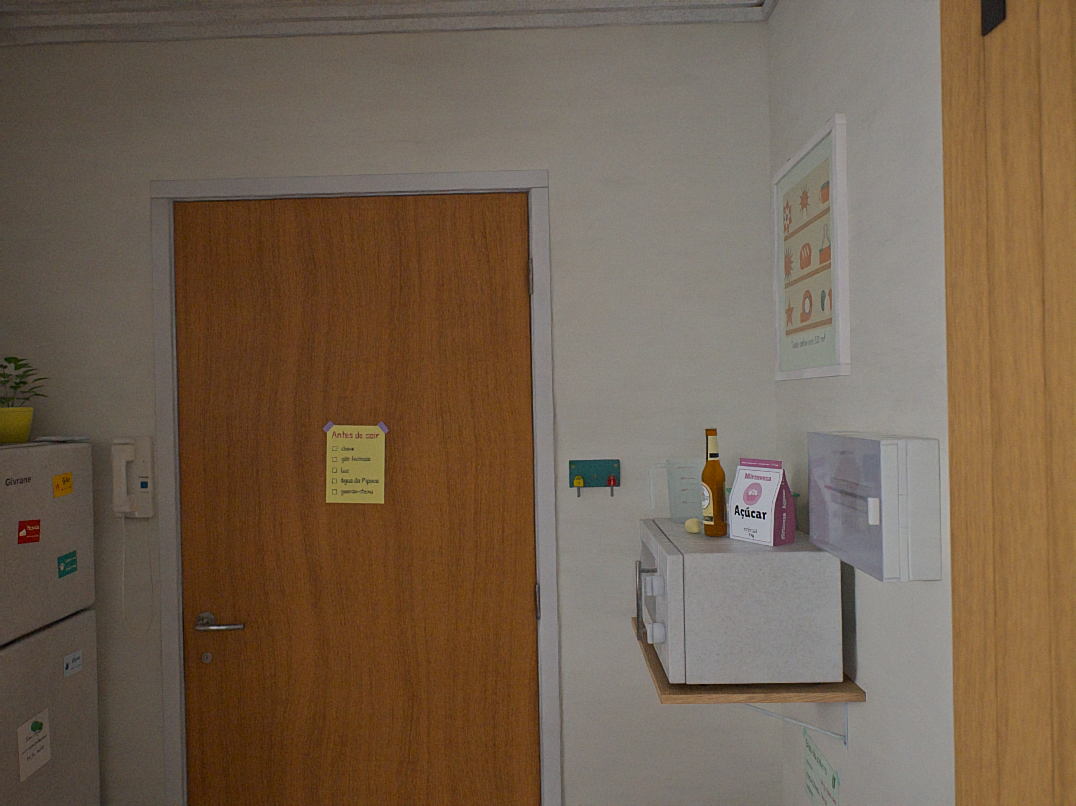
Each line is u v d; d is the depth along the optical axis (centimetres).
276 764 196.9
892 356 127.1
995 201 85.4
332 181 194.8
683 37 193.7
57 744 175.5
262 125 196.1
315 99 195.8
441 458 195.6
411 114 195.3
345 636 196.4
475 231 195.2
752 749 194.2
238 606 196.9
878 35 129.8
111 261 197.1
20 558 164.7
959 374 93.7
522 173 193.7
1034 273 78.9
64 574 179.3
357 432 196.0
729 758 194.4
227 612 197.0
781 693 141.4
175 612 196.2
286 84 195.9
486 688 195.7
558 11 191.7
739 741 194.3
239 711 197.1
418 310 195.6
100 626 197.7
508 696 195.6
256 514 196.7
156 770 197.6
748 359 193.8
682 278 194.0
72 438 186.0
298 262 196.2
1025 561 81.4
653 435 194.4
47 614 173.0
